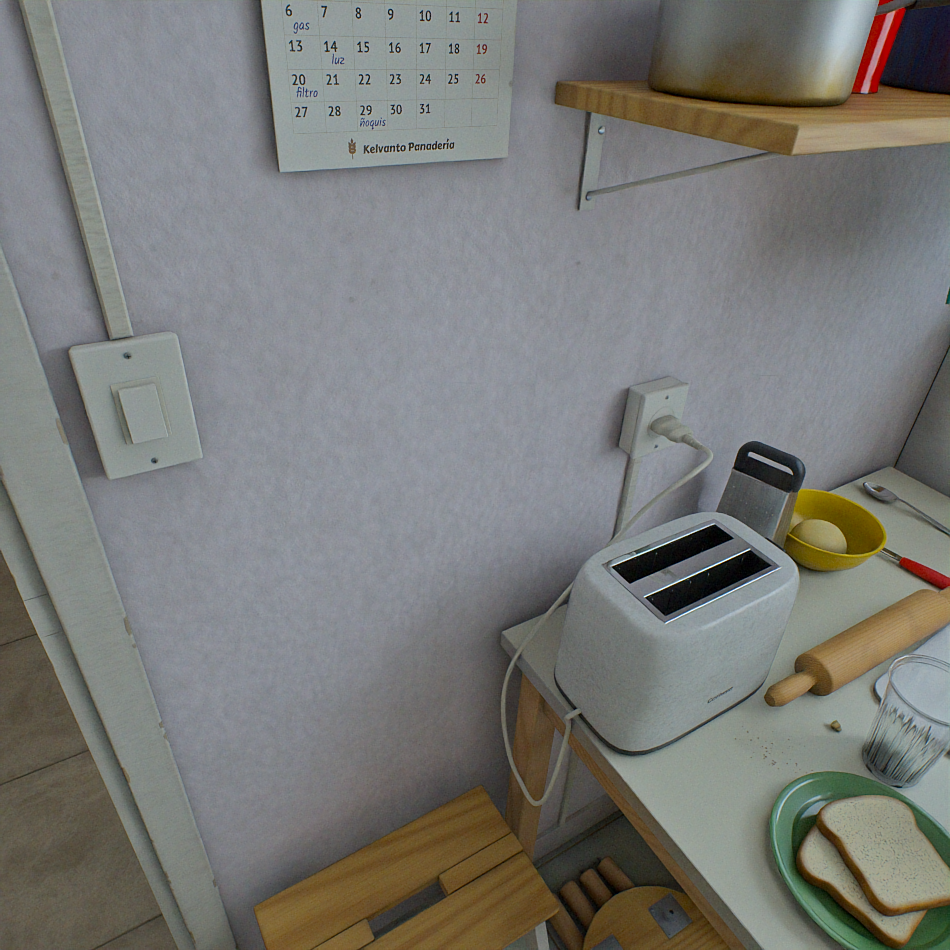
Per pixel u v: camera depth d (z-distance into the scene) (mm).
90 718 681
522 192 637
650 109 519
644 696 744
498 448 791
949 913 672
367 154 538
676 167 717
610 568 789
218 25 456
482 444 775
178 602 668
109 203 475
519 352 735
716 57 497
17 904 1343
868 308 1049
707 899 703
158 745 732
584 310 752
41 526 550
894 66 695
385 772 1005
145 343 517
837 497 1136
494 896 968
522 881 986
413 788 1068
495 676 1029
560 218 674
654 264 772
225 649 729
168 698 723
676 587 780
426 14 509
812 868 687
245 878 958
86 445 549
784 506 944
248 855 934
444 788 1116
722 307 870
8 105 422
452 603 889
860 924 662
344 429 667
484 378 728
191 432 571
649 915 1329
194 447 579
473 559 867
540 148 624
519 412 780
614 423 876
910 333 1156
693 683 761
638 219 726
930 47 654
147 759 734
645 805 760
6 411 495
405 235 599
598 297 753
